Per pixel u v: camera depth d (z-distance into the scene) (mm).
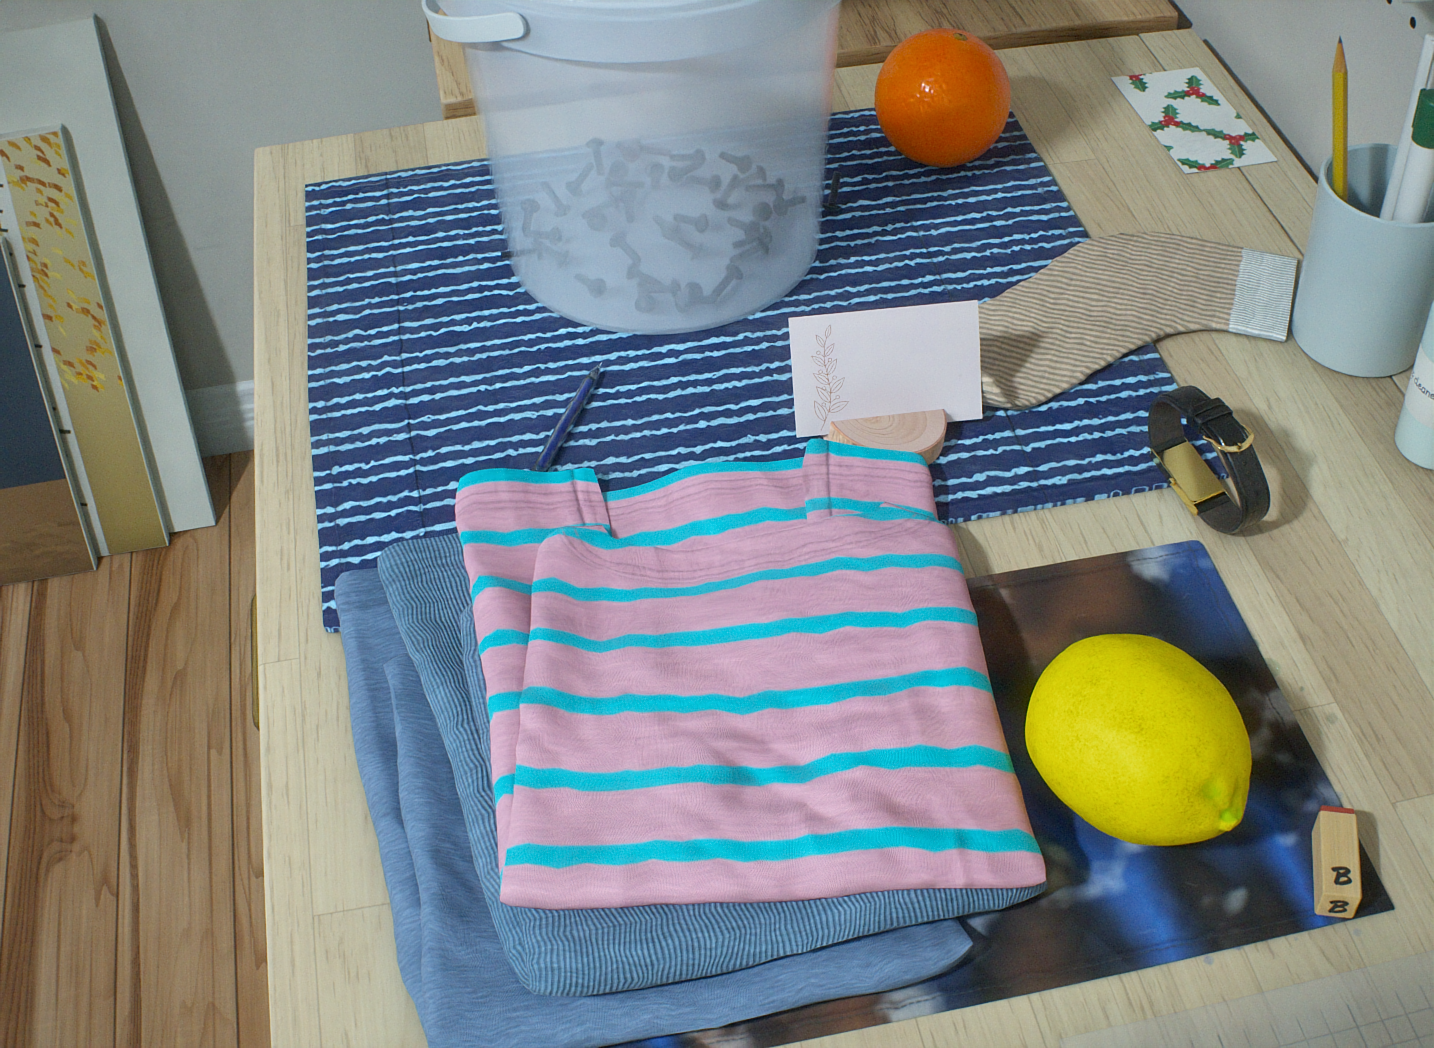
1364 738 707
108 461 1956
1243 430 768
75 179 1798
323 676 748
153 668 1897
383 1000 636
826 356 824
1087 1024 620
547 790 654
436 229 974
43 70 1735
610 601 747
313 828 691
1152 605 762
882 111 973
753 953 621
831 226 965
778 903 632
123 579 1994
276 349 907
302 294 940
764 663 703
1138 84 1070
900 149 984
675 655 710
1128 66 1087
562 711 681
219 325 2029
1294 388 864
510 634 715
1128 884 661
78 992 1608
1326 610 758
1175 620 755
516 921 638
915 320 823
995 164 1005
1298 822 677
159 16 1752
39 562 1981
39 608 1965
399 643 751
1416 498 806
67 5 1721
